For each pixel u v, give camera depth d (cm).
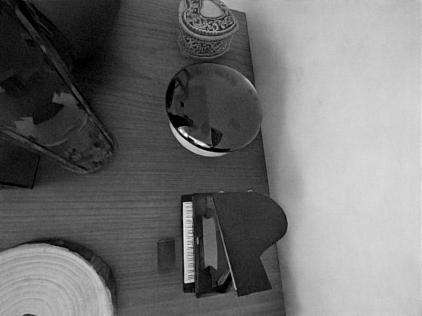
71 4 13.0
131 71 21.3
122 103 19.7
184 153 19.6
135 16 24.1
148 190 17.5
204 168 19.7
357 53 13.2
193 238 13.7
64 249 13.1
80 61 20.1
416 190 9.7
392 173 10.8
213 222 12.6
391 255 10.6
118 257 15.3
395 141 10.7
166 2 26.4
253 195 14.6
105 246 15.3
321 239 15.3
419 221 9.6
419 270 9.5
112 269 14.9
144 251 15.9
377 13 12.0
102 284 13.0
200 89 15.2
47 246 13.0
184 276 12.8
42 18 12.6
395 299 10.3
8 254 12.3
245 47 27.4
